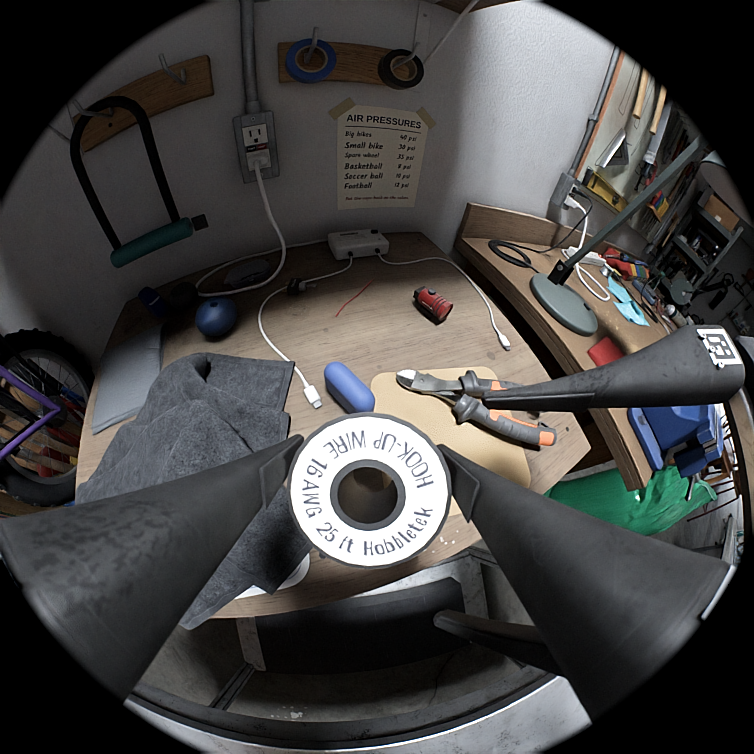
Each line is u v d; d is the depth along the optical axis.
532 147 0.300
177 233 0.230
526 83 0.162
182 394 0.192
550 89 0.160
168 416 0.162
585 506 0.581
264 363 0.245
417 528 0.071
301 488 0.076
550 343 0.344
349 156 0.286
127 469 0.137
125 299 0.304
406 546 0.069
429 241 0.441
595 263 0.588
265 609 0.122
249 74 0.111
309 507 0.075
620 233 0.624
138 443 0.147
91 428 0.169
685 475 0.142
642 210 0.470
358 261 0.372
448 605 0.541
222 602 0.108
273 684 0.406
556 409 0.074
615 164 0.282
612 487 0.494
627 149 0.226
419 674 0.493
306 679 0.452
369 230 0.385
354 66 0.142
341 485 0.083
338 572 0.149
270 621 0.470
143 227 0.229
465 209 0.423
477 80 0.174
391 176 0.339
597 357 0.301
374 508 0.089
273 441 0.199
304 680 0.447
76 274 0.194
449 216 0.451
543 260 0.490
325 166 0.291
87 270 0.207
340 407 0.229
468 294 0.347
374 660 0.419
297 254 0.378
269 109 0.177
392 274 0.356
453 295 0.341
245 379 0.232
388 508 0.081
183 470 0.135
